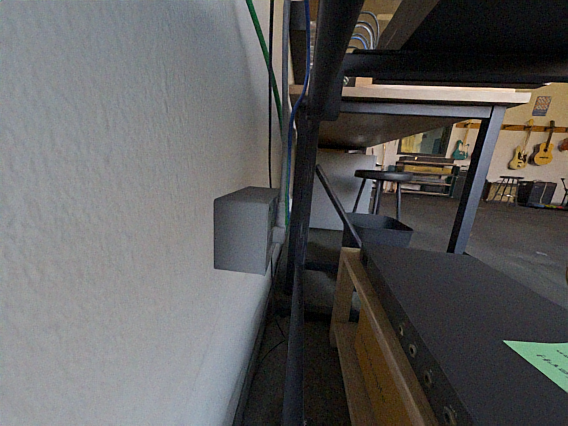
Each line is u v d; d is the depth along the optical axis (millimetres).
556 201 4888
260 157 377
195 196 158
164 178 121
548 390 169
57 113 67
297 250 613
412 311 250
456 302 275
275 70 448
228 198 196
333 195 575
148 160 108
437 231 1841
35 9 60
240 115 246
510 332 229
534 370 185
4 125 56
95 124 80
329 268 749
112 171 88
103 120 82
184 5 126
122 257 97
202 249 178
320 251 1216
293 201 705
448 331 223
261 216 187
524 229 2169
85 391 86
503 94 561
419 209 2914
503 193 4176
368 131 1118
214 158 186
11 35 56
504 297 296
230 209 189
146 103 103
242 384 403
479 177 630
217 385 253
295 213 713
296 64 790
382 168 4879
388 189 5152
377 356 357
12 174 58
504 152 4785
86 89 75
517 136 4692
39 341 68
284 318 668
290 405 252
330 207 1567
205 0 148
